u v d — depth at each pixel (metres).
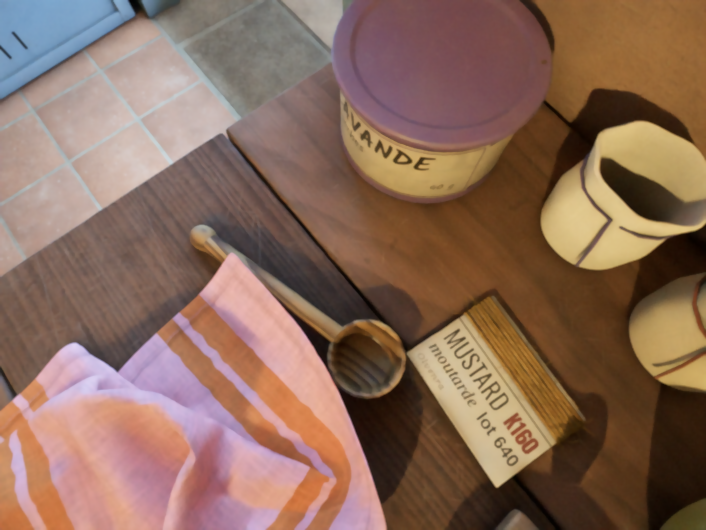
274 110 0.321
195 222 0.293
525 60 0.246
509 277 0.285
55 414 0.222
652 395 0.263
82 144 1.225
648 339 0.250
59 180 1.191
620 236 0.234
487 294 0.281
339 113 0.321
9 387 0.262
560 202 0.258
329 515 0.232
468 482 0.248
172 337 0.269
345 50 0.244
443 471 0.249
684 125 0.262
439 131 0.229
